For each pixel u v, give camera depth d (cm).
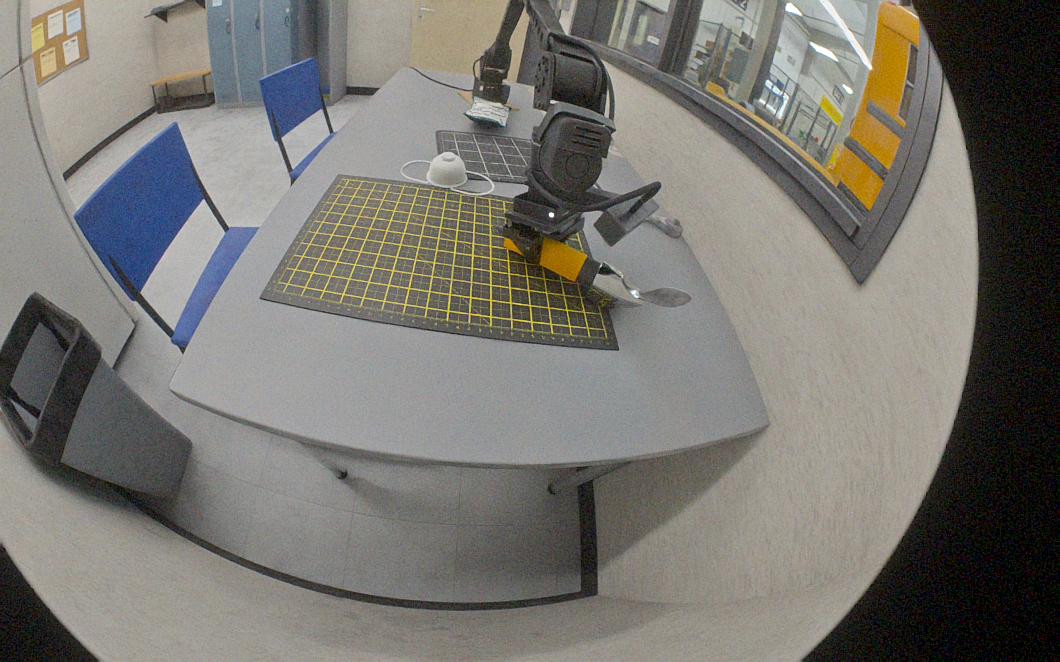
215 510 61.5
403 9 259.1
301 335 33.1
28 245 36.9
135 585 11.2
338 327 34.6
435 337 35.4
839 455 13.7
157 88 283.3
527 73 275.3
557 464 26.5
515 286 42.1
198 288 66.7
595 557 59.8
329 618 32.2
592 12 125.8
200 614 14.9
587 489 77.8
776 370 31.1
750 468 29.6
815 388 22.4
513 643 27.5
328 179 55.8
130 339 92.3
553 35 32.8
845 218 19.4
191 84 297.5
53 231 48.2
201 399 25.2
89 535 12.9
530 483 84.9
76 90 146.6
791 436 24.0
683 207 61.6
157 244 54.9
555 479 86.0
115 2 141.2
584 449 27.4
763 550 18.0
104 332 75.1
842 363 18.5
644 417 30.0
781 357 30.7
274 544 59.9
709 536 30.7
